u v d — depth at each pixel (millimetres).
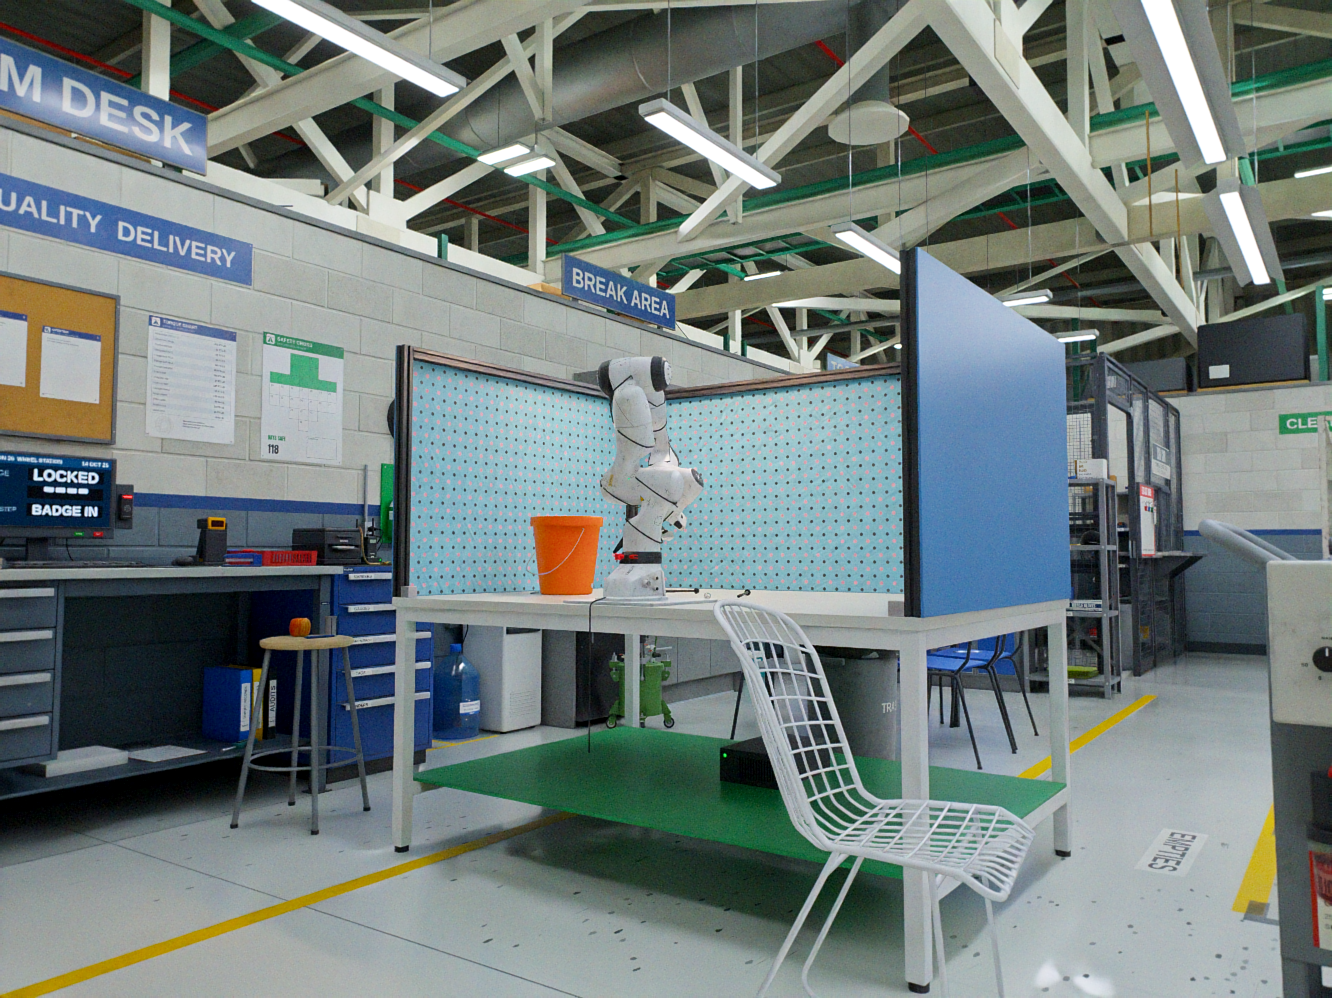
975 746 4522
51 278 3937
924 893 2212
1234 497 9923
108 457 4088
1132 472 8077
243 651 4430
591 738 3965
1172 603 9493
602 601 2790
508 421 3775
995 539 2662
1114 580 7089
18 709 3175
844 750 2055
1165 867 3100
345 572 4274
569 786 3144
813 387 3876
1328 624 1331
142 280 4229
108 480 3906
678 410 4251
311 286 4909
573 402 4085
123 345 4154
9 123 3828
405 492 3325
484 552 3649
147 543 4205
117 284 4147
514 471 3791
